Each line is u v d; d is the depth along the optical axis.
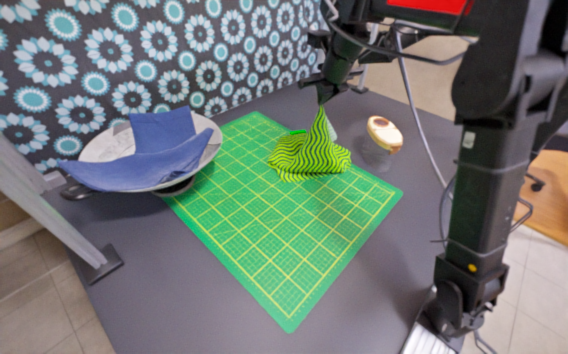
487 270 0.301
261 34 0.862
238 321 0.411
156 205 0.579
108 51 0.572
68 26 0.504
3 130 0.509
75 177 0.450
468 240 0.296
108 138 0.576
